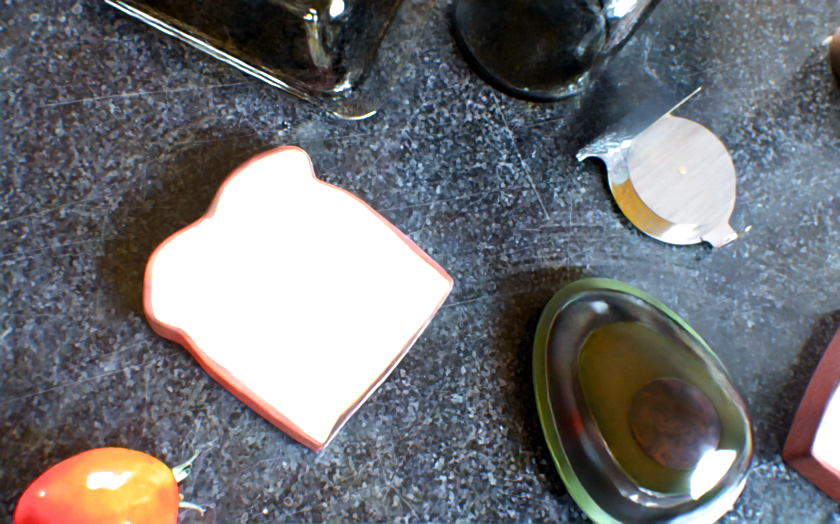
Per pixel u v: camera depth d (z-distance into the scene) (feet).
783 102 1.708
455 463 1.364
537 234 1.513
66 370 1.289
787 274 1.591
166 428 1.293
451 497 1.347
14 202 1.347
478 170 1.527
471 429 1.385
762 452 1.475
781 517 1.447
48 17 1.451
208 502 1.274
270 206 1.346
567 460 1.348
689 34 1.711
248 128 1.463
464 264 1.468
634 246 1.544
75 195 1.370
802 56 1.752
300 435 1.250
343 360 1.297
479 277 1.467
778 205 1.632
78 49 1.444
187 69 1.473
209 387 1.323
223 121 1.458
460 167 1.522
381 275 1.350
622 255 1.534
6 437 1.245
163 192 1.400
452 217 1.490
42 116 1.398
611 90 1.634
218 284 1.293
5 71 1.408
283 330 1.288
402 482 1.339
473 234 1.488
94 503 1.056
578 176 1.564
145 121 1.430
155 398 1.302
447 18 1.609
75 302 1.321
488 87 1.582
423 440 1.365
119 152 1.405
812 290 1.591
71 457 1.131
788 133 1.687
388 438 1.355
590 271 1.512
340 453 1.333
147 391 1.303
